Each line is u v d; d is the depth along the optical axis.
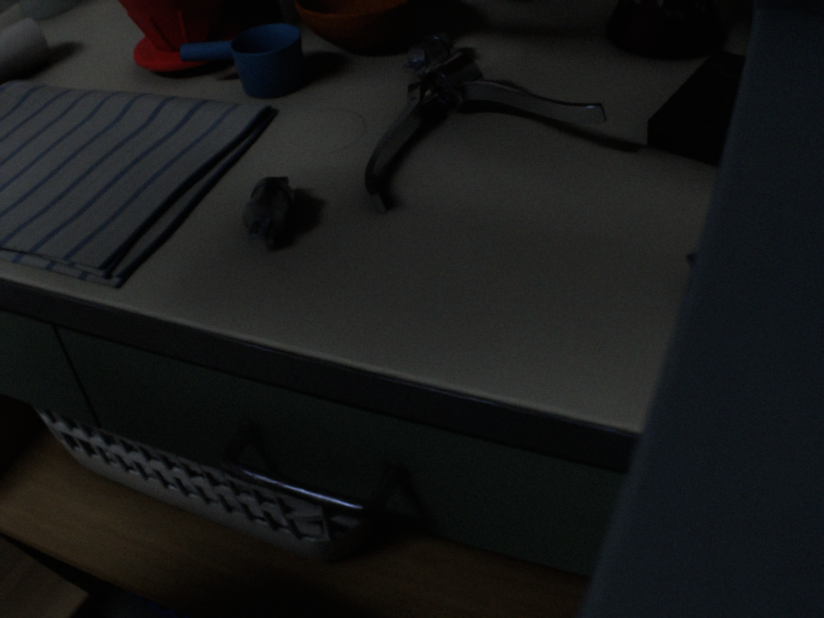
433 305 0.556
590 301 0.543
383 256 0.598
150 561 1.069
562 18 0.847
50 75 0.891
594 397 0.485
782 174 0.177
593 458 0.489
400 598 0.998
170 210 0.662
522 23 0.846
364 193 0.656
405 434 0.566
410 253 0.597
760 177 0.177
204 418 0.655
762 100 0.200
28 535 1.114
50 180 0.716
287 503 1.111
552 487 0.541
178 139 0.738
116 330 0.606
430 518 0.616
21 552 0.536
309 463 0.634
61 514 1.136
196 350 0.580
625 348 0.510
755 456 0.126
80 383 0.708
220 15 0.839
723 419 0.132
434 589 1.002
